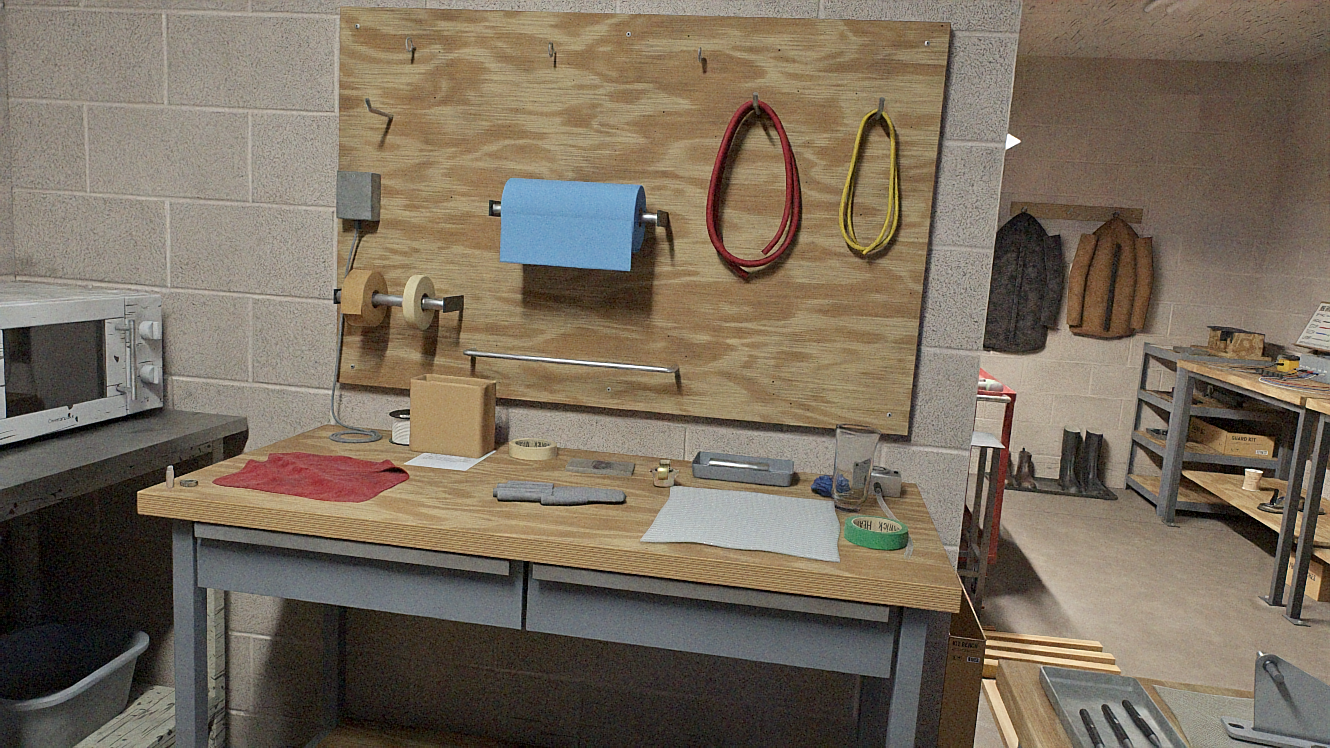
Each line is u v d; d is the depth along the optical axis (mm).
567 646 2079
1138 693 1173
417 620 2132
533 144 1905
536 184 1792
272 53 2001
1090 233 5642
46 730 1830
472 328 1982
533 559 1406
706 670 2033
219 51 2020
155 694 2129
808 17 1811
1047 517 5033
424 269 1981
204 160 2061
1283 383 4153
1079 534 4752
